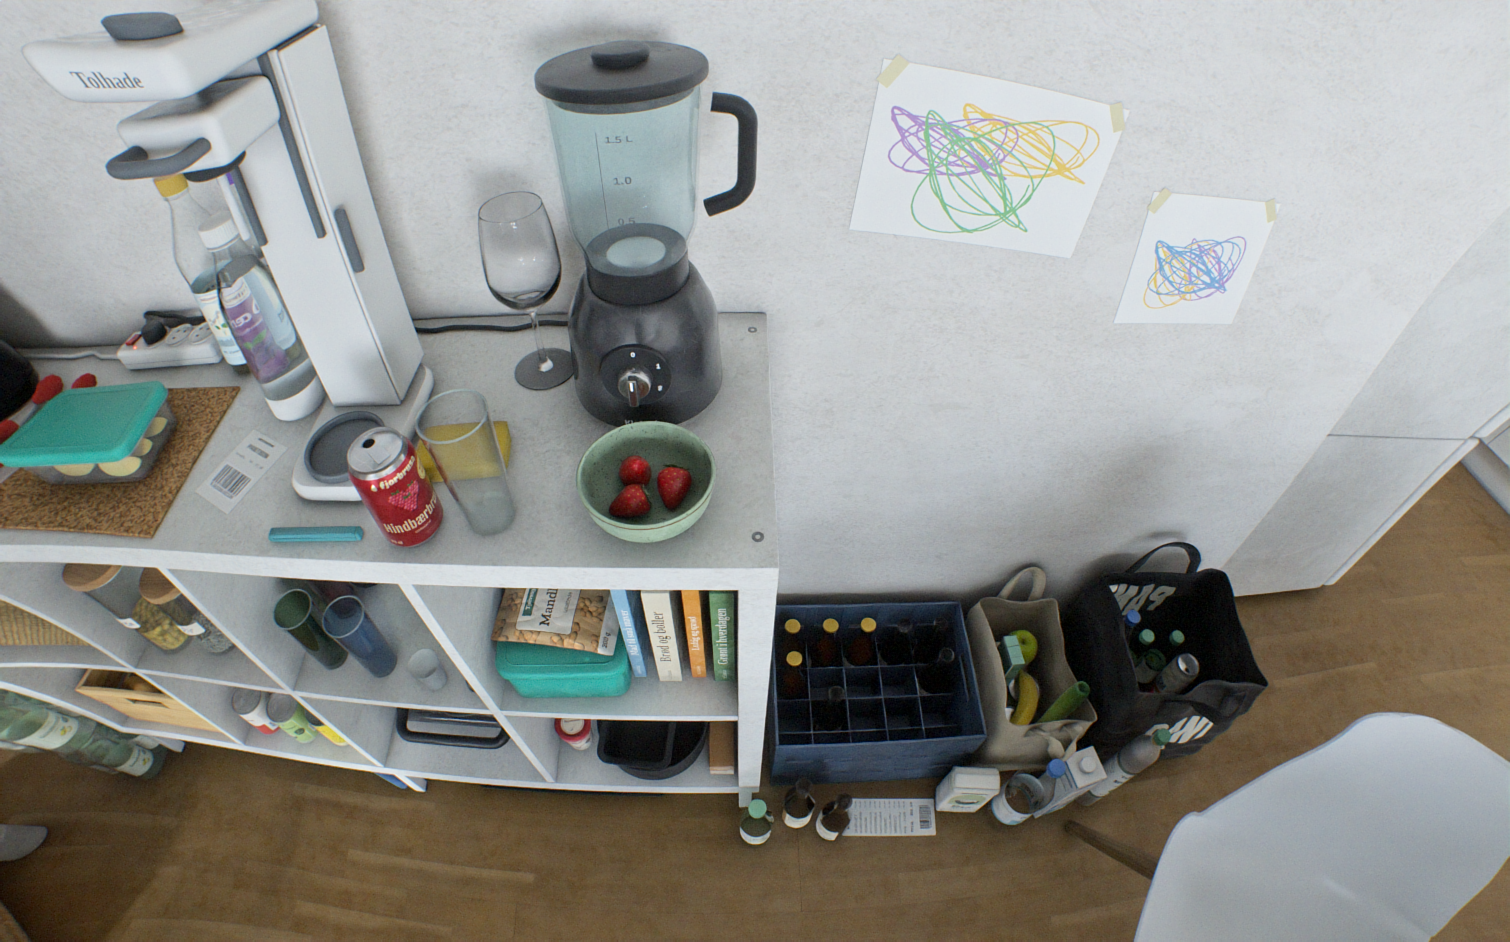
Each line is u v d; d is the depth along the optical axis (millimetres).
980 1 601
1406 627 1652
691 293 675
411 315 867
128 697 1025
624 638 867
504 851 1259
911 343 946
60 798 1185
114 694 1016
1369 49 597
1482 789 635
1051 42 630
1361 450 1234
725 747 1199
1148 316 911
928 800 1380
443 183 728
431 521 624
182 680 978
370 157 690
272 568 628
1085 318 916
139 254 731
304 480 651
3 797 1183
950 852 1305
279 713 1095
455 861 1232
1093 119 695
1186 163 729
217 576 733
